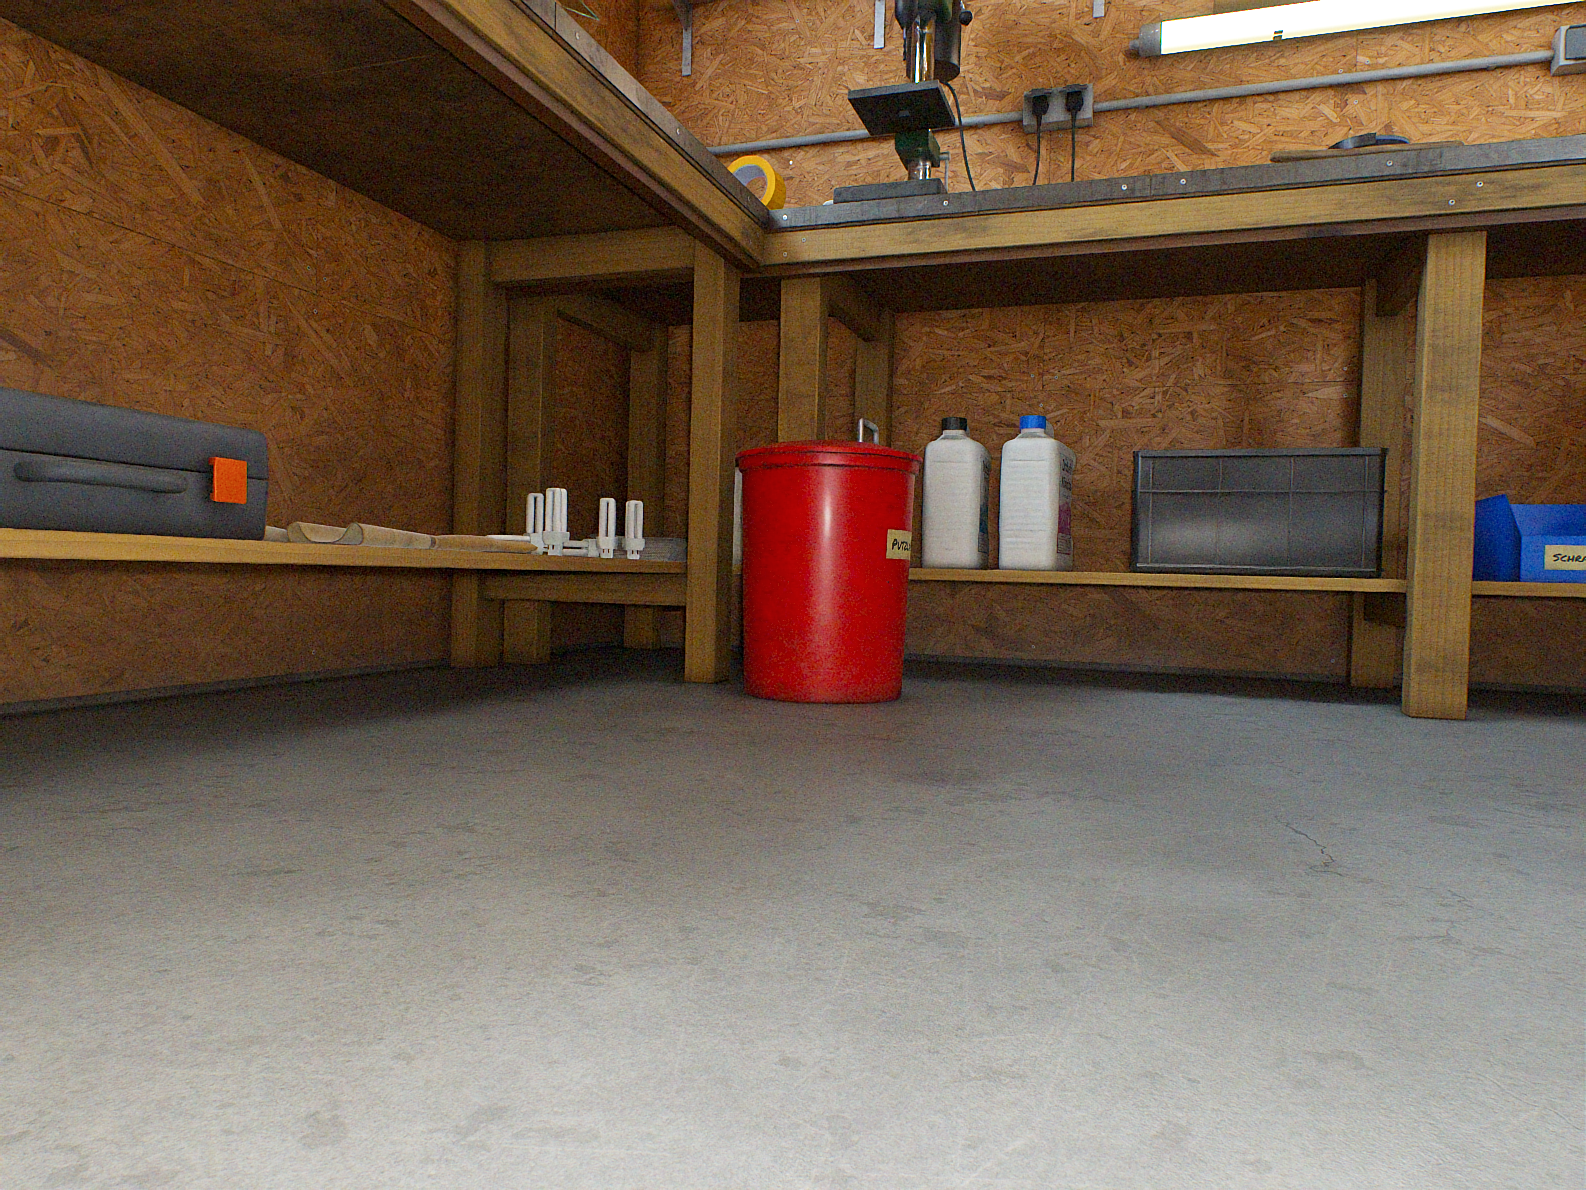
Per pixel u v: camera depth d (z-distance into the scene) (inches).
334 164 68.00
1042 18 97.66
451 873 27.62
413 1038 17.93
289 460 68.30
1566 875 30.32
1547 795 42.36
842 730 55.15
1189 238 70.18
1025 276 88.90
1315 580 71.34
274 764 41.83
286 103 59.14
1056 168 97.43
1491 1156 15.07
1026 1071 17.31
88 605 55.74
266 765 41.58
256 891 25.68
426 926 23.51
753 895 26.41
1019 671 94.11
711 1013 19.26
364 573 75.12
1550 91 84.86
